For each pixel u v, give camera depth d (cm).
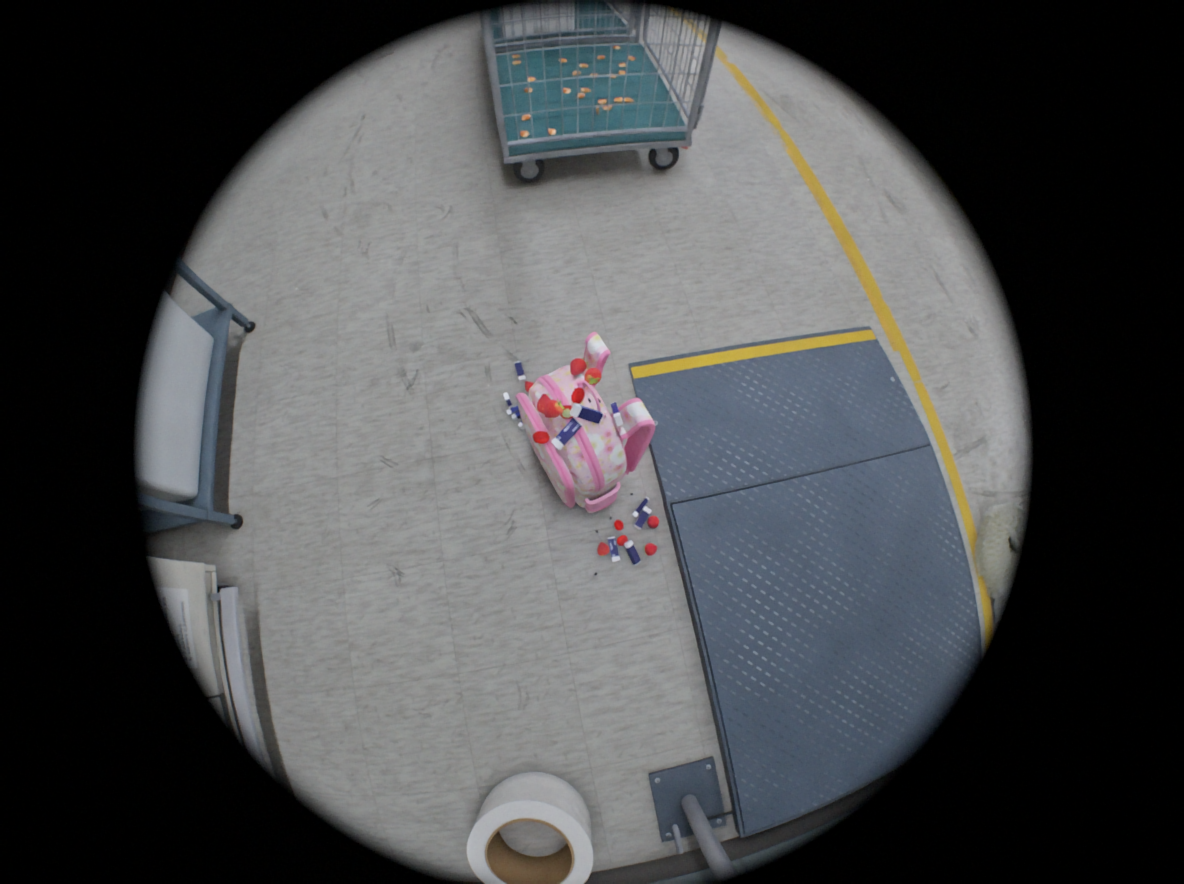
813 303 133.4
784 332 129.8
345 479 114.7
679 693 99.8
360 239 139.9
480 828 77.9
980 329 133.3
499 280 134.2
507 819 78.7
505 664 101.5
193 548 107.7
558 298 132.3
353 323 129.5
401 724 96.6
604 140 129.2
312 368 124.8
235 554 107.7
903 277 138.3
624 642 103.4
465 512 112.4
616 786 93.2
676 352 127.1
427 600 105.7
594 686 100.2
